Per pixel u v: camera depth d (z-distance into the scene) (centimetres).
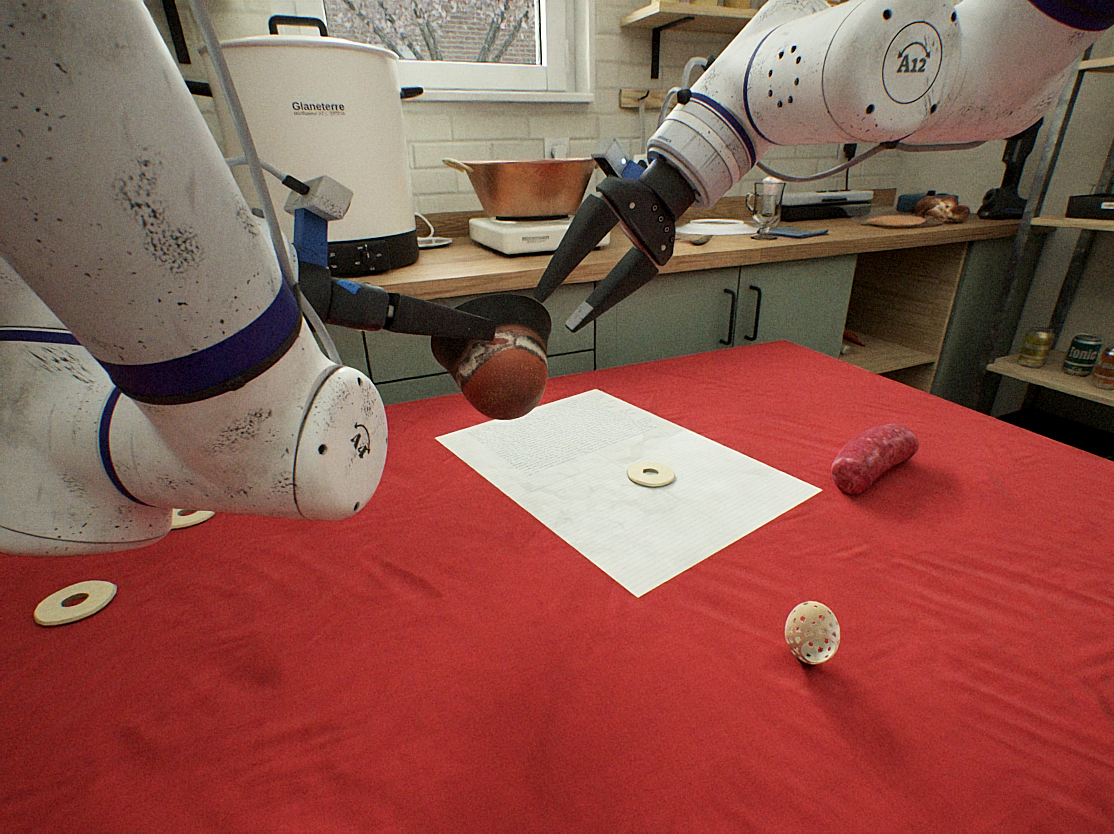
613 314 134.8
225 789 42.0
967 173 207.8
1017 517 70.5
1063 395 193.8
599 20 165.3
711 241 152.9
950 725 45.4
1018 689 48.3
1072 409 192.2
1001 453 85.1
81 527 36.7
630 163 64.3
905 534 67.8
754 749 43.9
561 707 47.6
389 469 84.5
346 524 72.0
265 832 39.2
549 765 43.1
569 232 58.9
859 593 59.0
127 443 34.7
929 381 196.8
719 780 41.8
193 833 39.3
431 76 159.8
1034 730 44.9
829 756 43.3
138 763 44.0
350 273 116.0
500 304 59.3
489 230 138.3
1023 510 71.8
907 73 41.9
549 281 59.5
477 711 47.4
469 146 164.0
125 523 38.4
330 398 34.4
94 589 61.0
